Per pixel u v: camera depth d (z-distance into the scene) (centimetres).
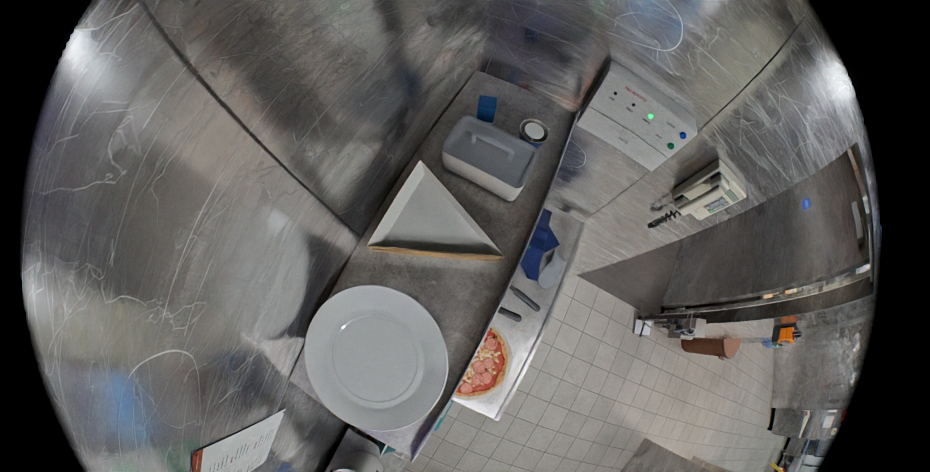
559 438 157.9
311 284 39.7
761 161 31.3
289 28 14.6
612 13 32.6
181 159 11.9
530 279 100.4
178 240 14.0
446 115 58.1
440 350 40.4
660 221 72.1
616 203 87.0
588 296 186.6
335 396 38.6
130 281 9.4
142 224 10.0
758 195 38.2
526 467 151.8
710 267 139.9
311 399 59.9
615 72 41.3
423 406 38.1
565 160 83.4
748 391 147.9
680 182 58.8
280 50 15.3
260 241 24.7
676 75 35.0
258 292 27.3
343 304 42.4
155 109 7.9
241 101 14.8
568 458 152.4
